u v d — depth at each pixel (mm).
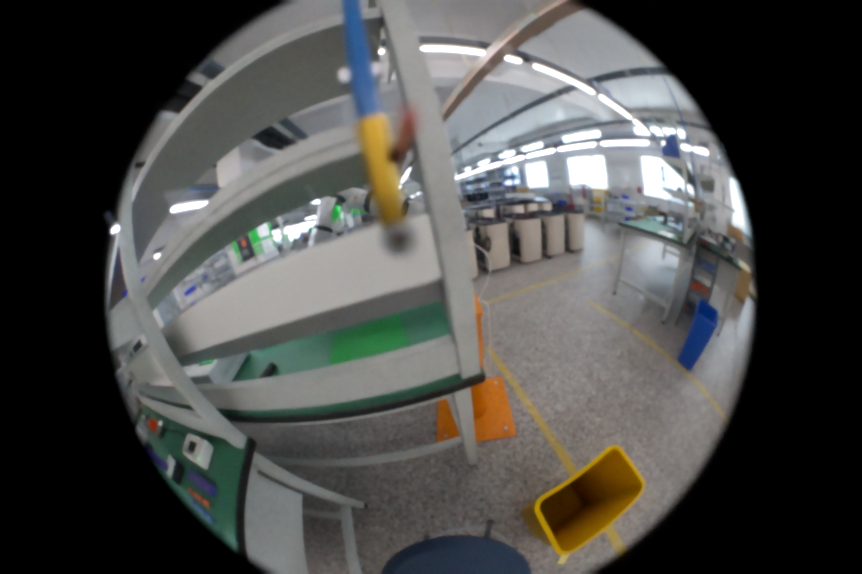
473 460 670
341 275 242
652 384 650
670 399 465
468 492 603
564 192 7600
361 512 523
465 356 341
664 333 890
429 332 527
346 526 350
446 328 528
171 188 151
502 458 729
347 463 655
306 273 229
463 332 318
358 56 75
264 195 187
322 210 571
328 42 106
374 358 325
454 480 677
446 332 512
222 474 127
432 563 129
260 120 239
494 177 9619
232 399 278
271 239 3401
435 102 174
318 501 541
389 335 541
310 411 333
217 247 310
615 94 1852
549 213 2700
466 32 1265
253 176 160
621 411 654
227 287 201
